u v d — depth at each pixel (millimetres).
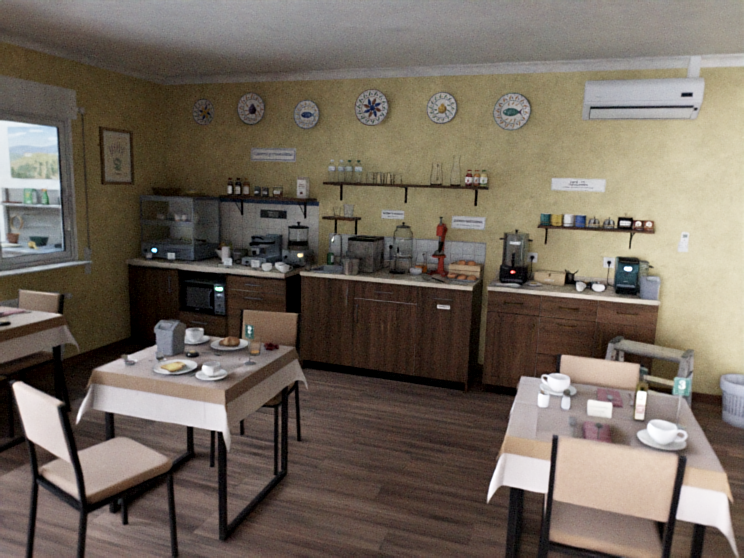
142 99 5492
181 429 3732
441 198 4996
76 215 4858
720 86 4191
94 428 3706
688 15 3246
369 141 5139
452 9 3274
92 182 4994
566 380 2485
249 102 5466
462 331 4459
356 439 3668
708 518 1872
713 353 4458
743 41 3750
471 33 3767
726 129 4217
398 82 4976
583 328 4221
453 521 2800
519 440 2058
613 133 4471
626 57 4294
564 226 4524
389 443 3626
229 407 2482
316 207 5399
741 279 4323
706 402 4519
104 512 2781
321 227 5417
